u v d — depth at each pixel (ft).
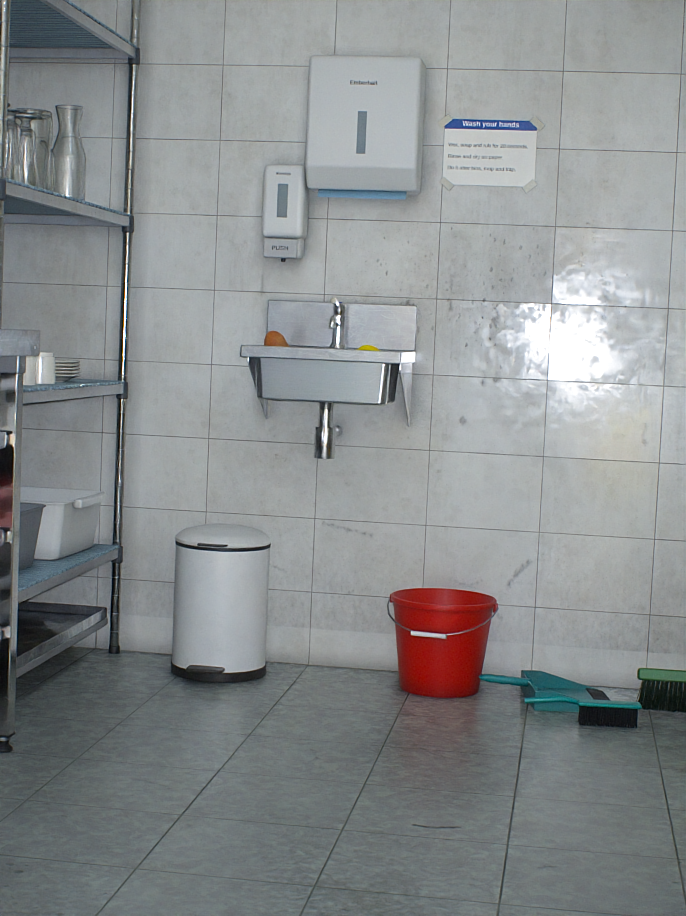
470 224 13.262
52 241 13.837
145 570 13.925
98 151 13.713
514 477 13.361
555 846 9.037
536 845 9.042
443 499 13.468
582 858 8.841
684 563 13.192
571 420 13.251
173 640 13.159
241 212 13.557
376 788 10.064
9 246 13.902
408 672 12.796
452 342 13.358
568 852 8.938
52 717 11.509
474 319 13.315
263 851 8.736
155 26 13.554
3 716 10.472
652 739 11.624
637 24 12.928
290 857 8.655
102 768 10.238
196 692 12.521
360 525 13.597
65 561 12.695
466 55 13.163
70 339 13.877
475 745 11.247
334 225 13.441
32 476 14.024
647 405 13.144
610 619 13.323
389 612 12.917
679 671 12.349
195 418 13.753
